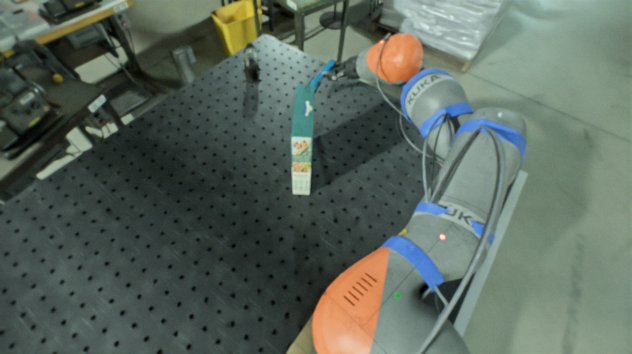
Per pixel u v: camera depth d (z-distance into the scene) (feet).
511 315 5.388
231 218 3.201
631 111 8.530
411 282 1.479
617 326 5.355
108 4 5.978
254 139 3.817
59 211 3.168
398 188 3.493
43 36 5.347
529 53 9.913
